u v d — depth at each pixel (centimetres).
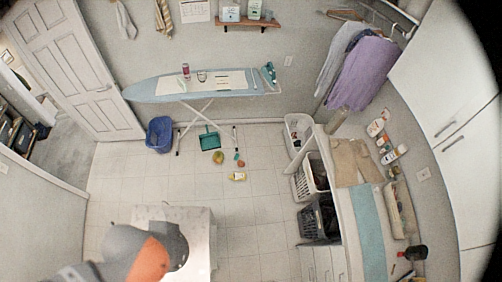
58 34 69.0
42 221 97.9
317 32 112.4
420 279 49.2
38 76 94.5
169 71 143.5
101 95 135.3
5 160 64.3
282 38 120.6
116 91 134.6
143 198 178.1
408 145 82.0
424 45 37.2
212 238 142.7
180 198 179.8
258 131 219.6
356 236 79.3
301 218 160.2
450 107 33.5
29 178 89.8
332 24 103.2
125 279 31.7
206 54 132.5
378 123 99.1
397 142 92.1
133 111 183.4
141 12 88.6
